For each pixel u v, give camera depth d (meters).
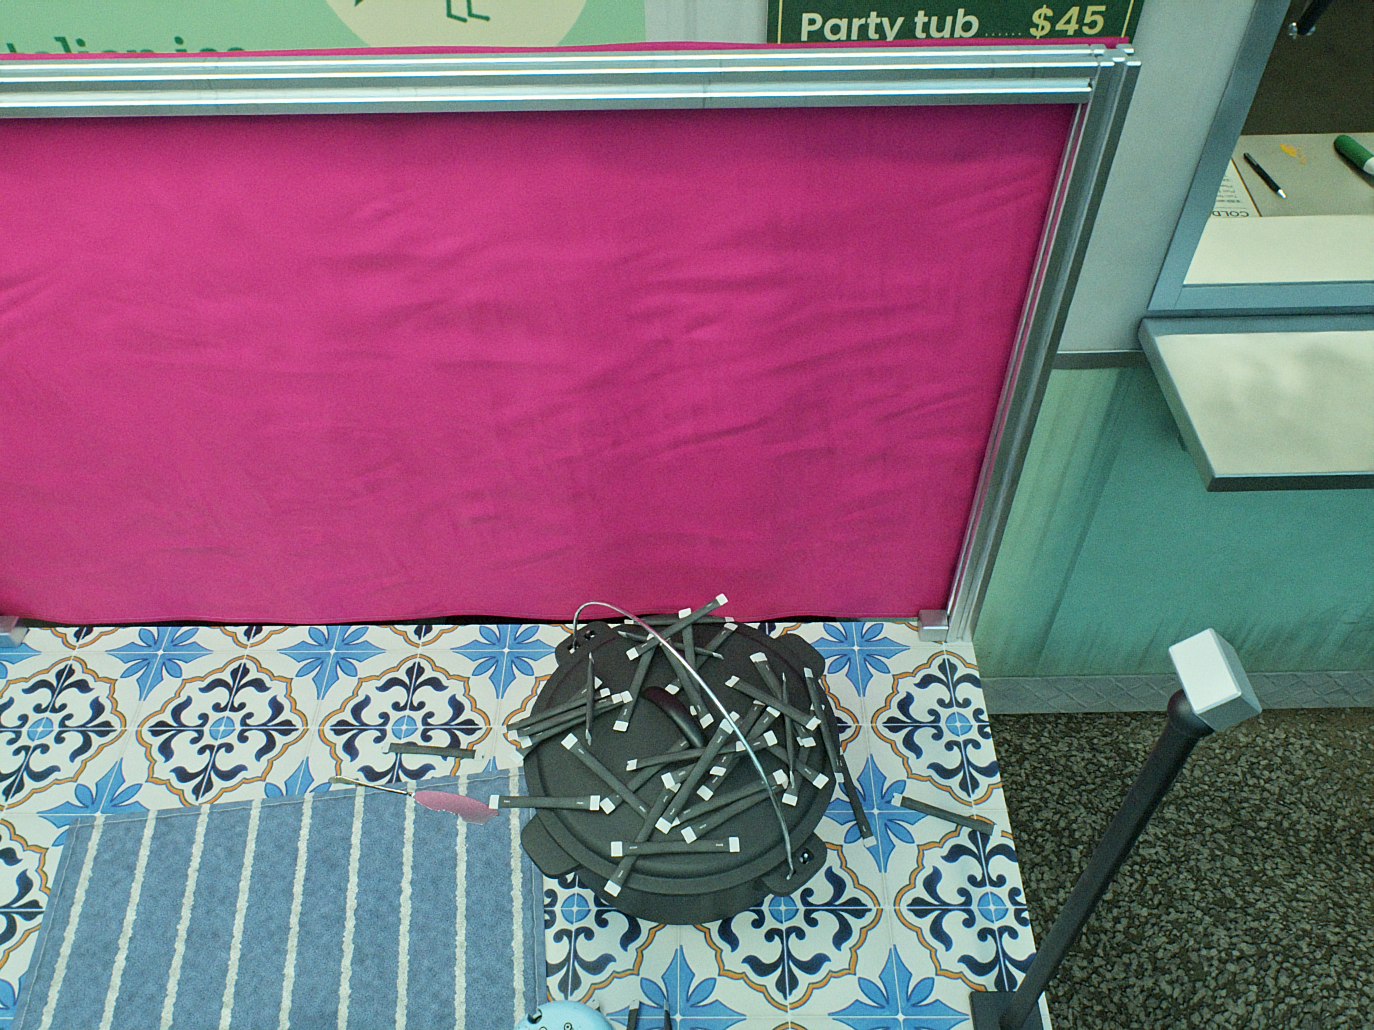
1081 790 2.124
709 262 0.949
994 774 1.172
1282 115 3.004
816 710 1.056
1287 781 2.130
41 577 1.260
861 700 1.235
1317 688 2.181
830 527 1.198
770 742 1.025
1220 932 1.940
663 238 0.935
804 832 0.997
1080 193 0.861
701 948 1.054
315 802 1.157
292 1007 1.020
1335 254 1.511
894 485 1.147
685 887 0.965
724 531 1.195
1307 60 2.892
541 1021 0.572
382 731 1.218
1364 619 2.025
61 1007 1.023
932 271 0.954
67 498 1.163
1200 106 1.289
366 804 1.155
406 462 1.129
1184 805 2.100
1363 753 2.168
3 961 1.056
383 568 1.247
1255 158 1.943
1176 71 1.258
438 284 0.967
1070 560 1.891
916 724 1.213
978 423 1.082
